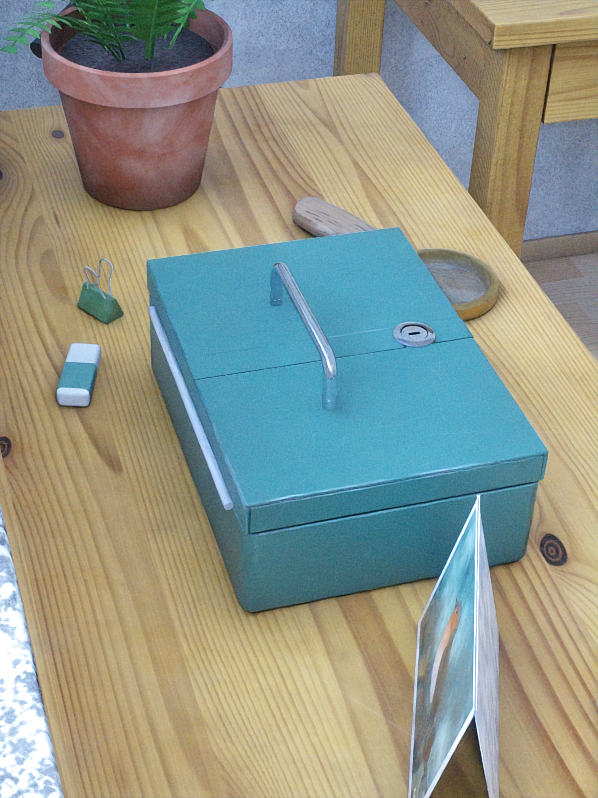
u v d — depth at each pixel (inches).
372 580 33.83
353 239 39.63
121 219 46.73
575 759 30.61
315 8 83.85
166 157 45.80
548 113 64.18
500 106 63.27
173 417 38.14
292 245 39.28
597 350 91.84
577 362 41.58
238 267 38.35
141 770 30.00
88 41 45.94
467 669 27.80
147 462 37.53
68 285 43.69
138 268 44.55
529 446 33.03
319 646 32.82
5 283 43.66
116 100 43.64
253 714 31.24
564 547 35.62
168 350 36.72
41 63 81.01
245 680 31.97
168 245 45.62
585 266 99.41
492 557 34.59
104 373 40.39
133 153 45.41
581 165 96.34
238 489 31.62
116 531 35.49
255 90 54.15
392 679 32.14
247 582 32.76
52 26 45.76
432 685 30.31
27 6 78.81
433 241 46.37
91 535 35.35
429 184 49.18
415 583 34.48
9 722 17.78
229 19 82.71
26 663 18.54
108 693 31.55
